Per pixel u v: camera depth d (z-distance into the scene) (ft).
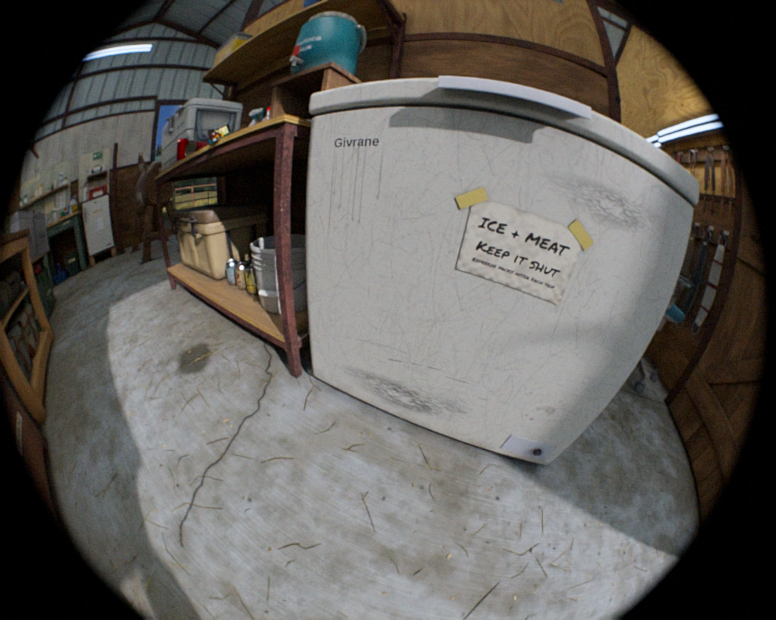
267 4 3.342
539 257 1.038
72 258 3.684
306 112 2.203
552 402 1.304
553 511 1.183
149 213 5.075
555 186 0.851
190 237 3.186
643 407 2.061
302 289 2.614
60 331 1.639
